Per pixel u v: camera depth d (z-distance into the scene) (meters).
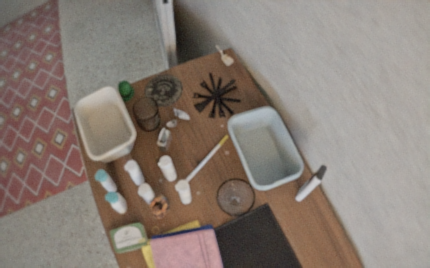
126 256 0.705
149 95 0.930
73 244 1.380
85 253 1.366
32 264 1.285
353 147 0.641
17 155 1.572
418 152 0.449
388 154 0.532
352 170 0.675
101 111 0.892
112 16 2.169
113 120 0.880
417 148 0.449
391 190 0.554
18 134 1.639
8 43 2.026
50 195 1.485
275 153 0.864
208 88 0.950
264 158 0.855
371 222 0.659
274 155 0.861
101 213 0.751
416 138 0.444
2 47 2.005
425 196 0.457
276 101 0.929
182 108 0.917
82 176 1.558
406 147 0.476
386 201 0.581
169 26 1.040
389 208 0.576
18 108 1.730
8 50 1.987
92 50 1.991
